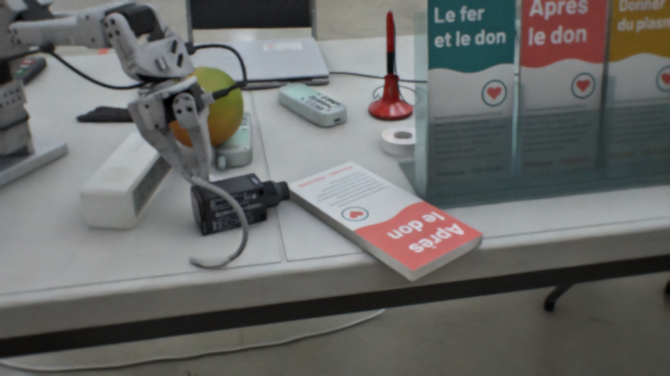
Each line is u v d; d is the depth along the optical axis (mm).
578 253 685
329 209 693
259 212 690
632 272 761
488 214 707
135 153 742
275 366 1522
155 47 593
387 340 1597
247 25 1912
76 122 939
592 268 746
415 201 707
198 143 621
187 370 1513
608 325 1638
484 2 677
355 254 645
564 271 740
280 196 701
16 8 632
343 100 1007
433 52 682
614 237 683
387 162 819
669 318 1660
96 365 1519
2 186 771
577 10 701
